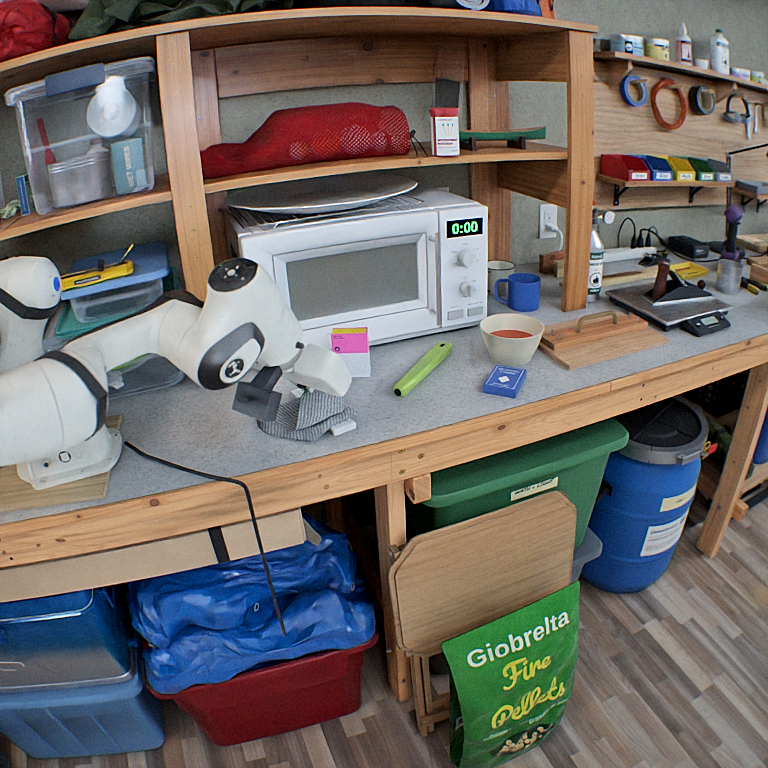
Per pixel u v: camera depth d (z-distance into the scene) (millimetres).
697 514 2100
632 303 1422
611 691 1457
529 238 1828
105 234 1382
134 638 1231
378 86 1459
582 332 1288
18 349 817
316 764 1333
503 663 1158
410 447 1054
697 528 2028
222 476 935
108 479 932
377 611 1851
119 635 1174
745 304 1496
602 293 1594
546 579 1326
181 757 1331
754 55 1816
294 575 1310
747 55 1805
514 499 1303
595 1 1524
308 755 1361
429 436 1026
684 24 1656
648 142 1779
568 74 1194
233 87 1318
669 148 1820
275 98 1386
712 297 1447
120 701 1173
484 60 1496
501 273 1563
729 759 1135
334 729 1441
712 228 2111
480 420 1051
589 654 1598
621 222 1930
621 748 1271
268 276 781
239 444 1017
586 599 1806
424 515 1355
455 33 1357
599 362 1217
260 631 1232
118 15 831
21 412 540
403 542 1210
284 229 1151
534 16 1084
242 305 752
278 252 1146
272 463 963
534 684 1192
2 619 987
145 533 941
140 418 1113
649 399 1245
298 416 1013
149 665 1120
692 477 1577
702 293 1433
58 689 1115
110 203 1011
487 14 1051
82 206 1040
